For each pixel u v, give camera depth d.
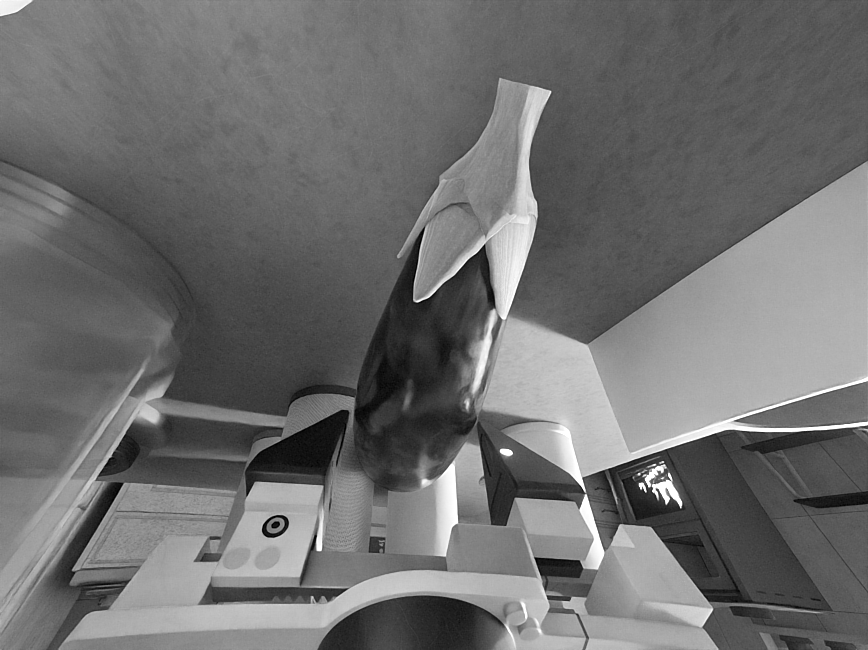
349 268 0.146
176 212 0.125
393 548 0.268
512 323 0.174
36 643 1.274
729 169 0.115
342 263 0.144
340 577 0.098
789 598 1.621
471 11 0.085
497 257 0.093
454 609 0.083
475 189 0.087
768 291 0.124
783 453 2.200
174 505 1.335
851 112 0.105
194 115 0.101
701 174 0.116
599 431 0.279
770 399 0.115
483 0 0.083
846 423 0.180
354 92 0.097
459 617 0.082
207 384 0.219
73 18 0.088
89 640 0.083
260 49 0.090
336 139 0.106
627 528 0.118
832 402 0.185
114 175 0.116
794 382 0.112
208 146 0.108
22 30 0.090
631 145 0.108
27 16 0.088
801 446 2.203
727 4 0.086
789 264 0.121
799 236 0.122
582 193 0.120
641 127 0.104
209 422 0.262
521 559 0.096
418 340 0.115
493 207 0.087
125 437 0.236
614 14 0.086
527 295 0.159
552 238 0.135
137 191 0.119
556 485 0.126
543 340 0.185
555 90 0.097
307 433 0.144
